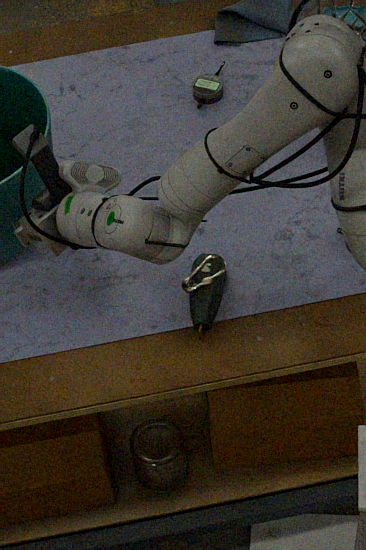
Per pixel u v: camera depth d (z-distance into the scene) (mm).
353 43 1131
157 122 1957
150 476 2104
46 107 1656
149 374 1633
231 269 1741
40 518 2139
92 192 1438
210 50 2067
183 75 2029
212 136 1206
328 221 1787
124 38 2110
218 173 1214
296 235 1773
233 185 1234
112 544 2108
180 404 2277
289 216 1799
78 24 2147
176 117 1961
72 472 2040
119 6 3429
